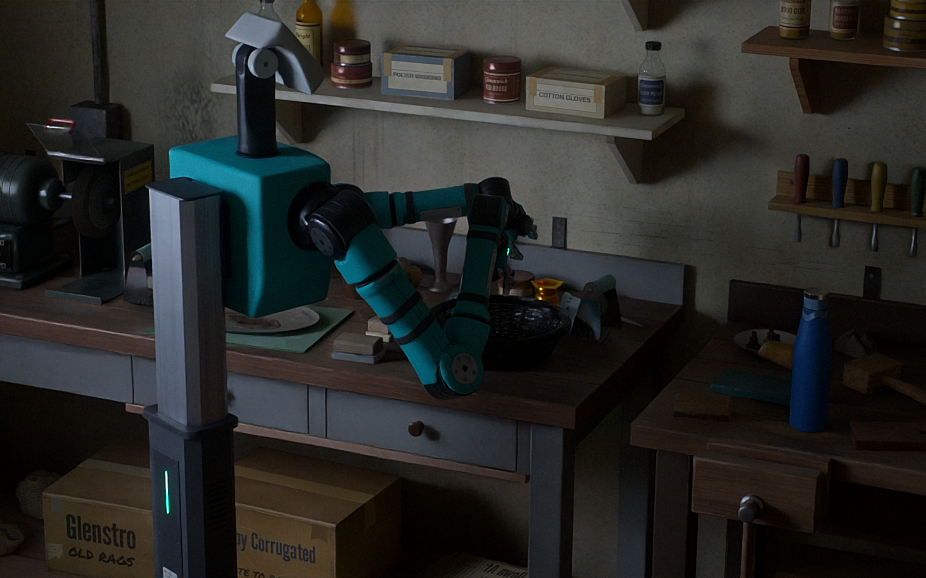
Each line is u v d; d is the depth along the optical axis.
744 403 3.900
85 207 4.355
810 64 4.074
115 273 4.559
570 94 4.202
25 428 5.250
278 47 3.588
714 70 4.234
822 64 4.138
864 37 4.044
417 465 4.802
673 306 4.386
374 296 3.550
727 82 4.230
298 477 4.595
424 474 4.801
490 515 4.760
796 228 4.206
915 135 4.103
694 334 4.420
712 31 4.212
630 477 4.478
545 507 3.945
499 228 3.721
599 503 4.633
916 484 3.604
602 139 4.378
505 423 3.940
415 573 4.683
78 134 4.837
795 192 4.182
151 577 4.567
